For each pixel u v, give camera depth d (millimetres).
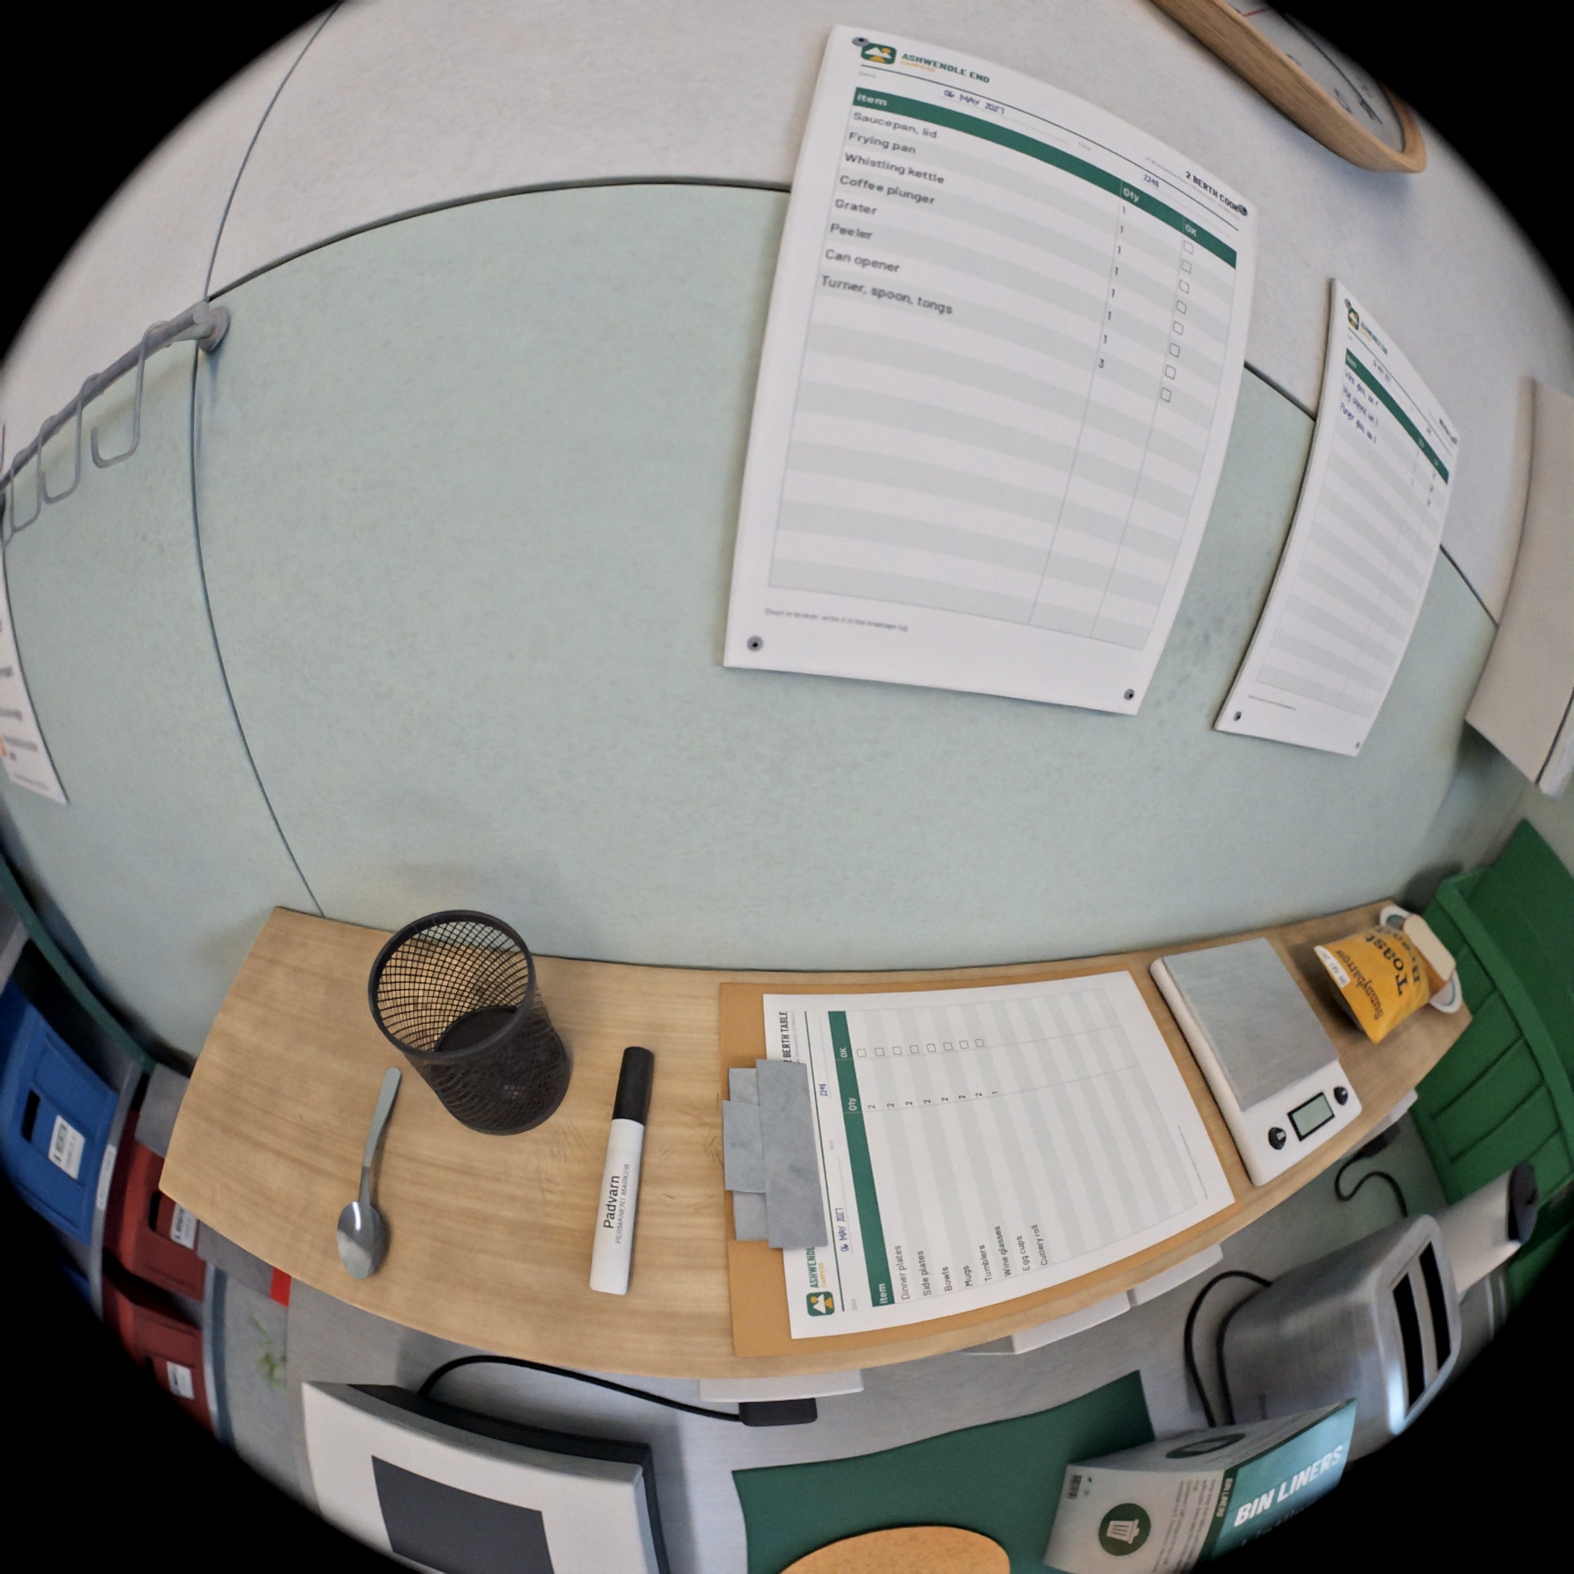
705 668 236
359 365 137
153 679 183
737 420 180
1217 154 89
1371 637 245
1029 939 374
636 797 270
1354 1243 182
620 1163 217
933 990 354
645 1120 254
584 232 127
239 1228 106
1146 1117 271
